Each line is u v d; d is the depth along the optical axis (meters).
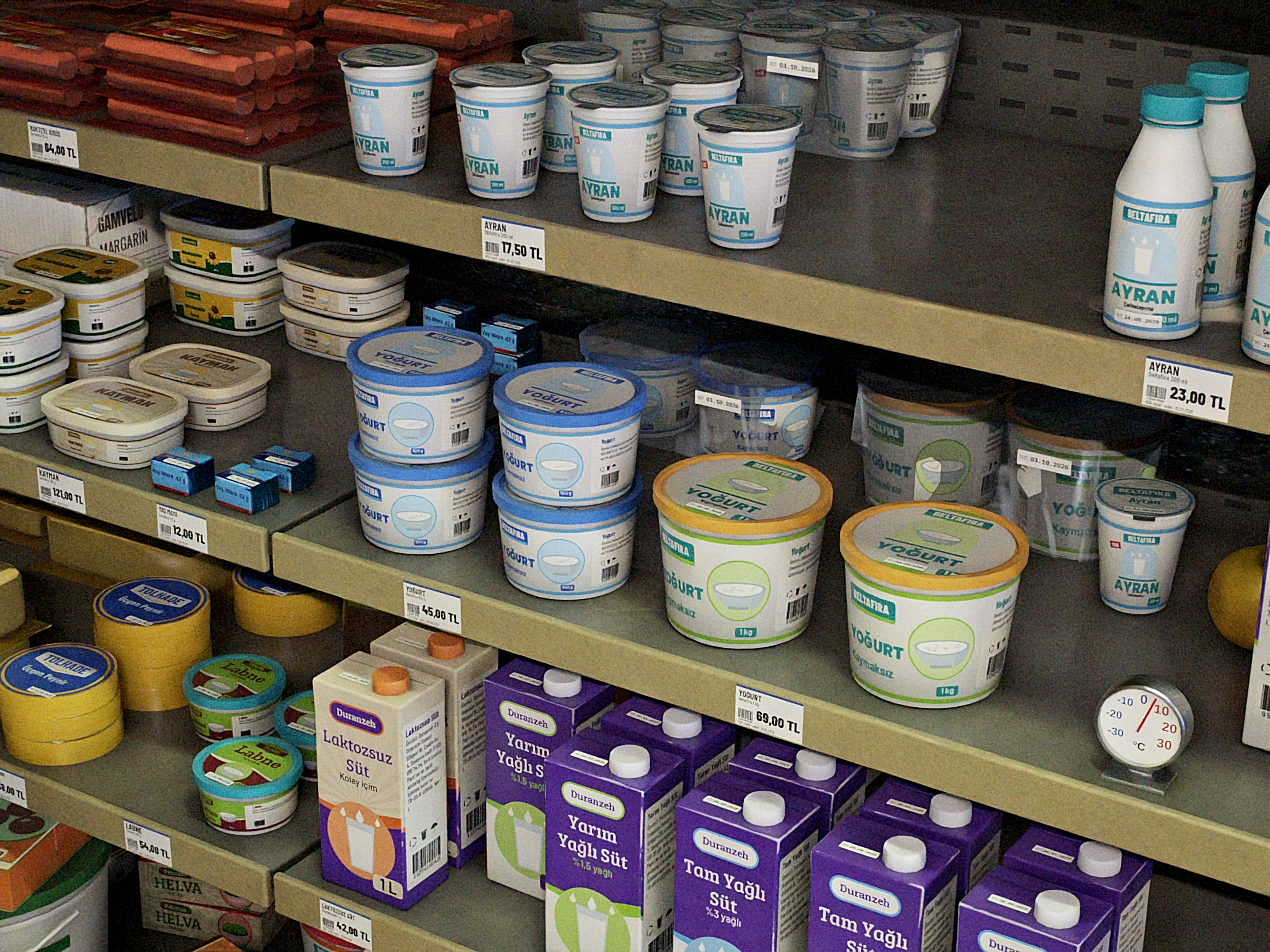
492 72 1.747
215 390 2.105
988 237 1.684
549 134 1.810
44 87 1.983
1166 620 1.804
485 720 1.970
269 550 1.941
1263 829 1.530
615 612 1.806
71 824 2.161
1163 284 1.471
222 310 2.352
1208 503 1.961
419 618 1.857
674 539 1.735
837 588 1.849
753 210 1.633
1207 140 1.506
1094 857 1.692
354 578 1.883
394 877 1.977
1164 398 1.466
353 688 1.937
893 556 1.651
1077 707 1.677
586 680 1.952
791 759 1.839
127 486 2.005
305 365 2.287
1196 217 1.459
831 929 1.735
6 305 2.102
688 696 1.731
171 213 2.360
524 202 1.750
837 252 1.649
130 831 2.115
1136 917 1.717
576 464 1.773
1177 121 1.442
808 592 1.759
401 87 1.772
